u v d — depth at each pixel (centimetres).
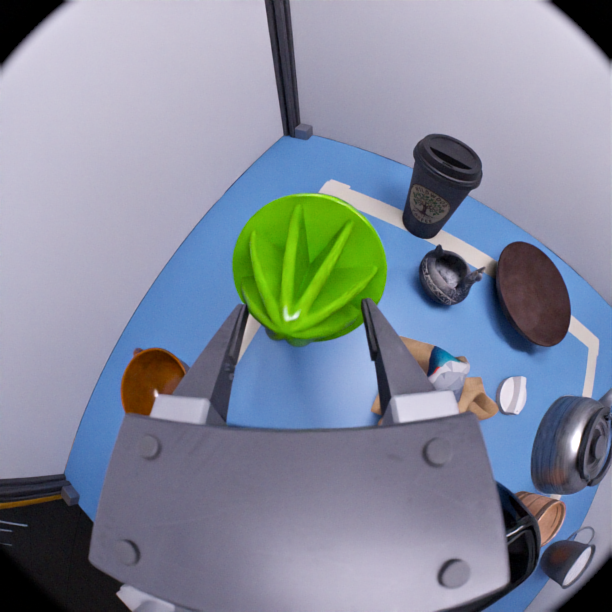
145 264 35.0
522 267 34.7
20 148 9.6
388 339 9.8
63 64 7.9
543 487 21.6
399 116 35.4
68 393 27.1
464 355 32.1
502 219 39.8
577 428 19.7
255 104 36.5
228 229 40.9
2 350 14.7
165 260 38.9
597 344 29.6
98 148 18.5
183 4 12.4
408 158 42.8
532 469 24.4
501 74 18.1
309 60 31.8
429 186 28.0
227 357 10.0
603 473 13.9
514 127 24.2
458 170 23.8
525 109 20.3
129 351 34.6
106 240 26.3
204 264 38.9
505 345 32.0
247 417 31.0
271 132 45.4
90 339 29.5
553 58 10.0
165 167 29.2
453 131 32.2
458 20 14.2
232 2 16.6
